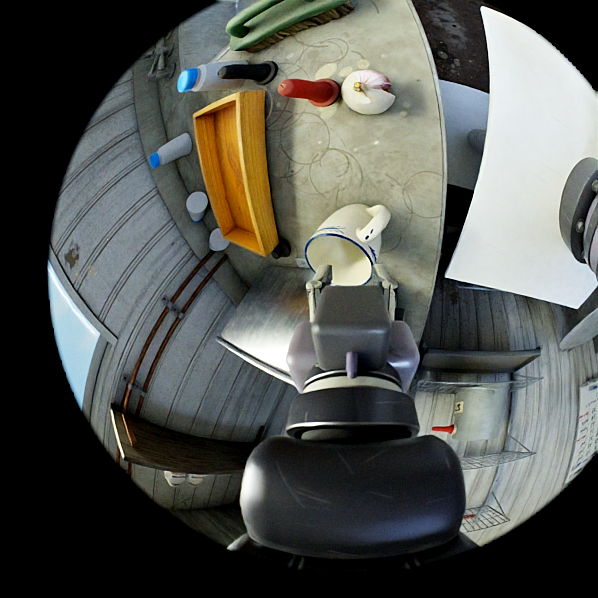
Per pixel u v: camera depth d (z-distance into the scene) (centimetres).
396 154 19.7
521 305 89.3
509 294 98.6
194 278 43.7
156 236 28.8
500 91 8.3
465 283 116.0
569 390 30.9
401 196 23.9
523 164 14.3
